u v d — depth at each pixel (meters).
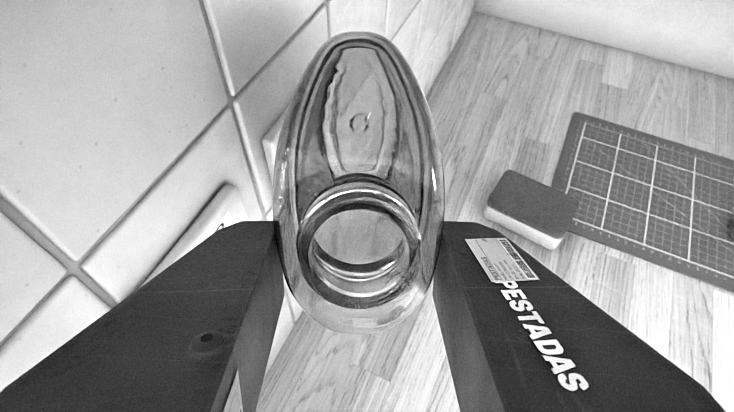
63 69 0.137
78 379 0.073
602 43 0.781
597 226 0.558
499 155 0.625
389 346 0.468
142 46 0.161
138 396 0.070
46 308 0.164
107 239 0.181
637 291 0.512
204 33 0.188
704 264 0.532
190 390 0.071
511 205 0.535
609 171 0.610
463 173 0.605
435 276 0.129
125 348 0.079
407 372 0.454
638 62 0.752
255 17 0.216
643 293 0.511
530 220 0.523
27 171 0.138
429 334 0.477
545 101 0.691
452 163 0.614
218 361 0.077
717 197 0.590
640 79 0.727
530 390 0.072
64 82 0.139
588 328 0.085
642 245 0.544
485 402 0.078
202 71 0.195
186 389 0.071
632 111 0.683
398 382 0.448
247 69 0.225
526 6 0.788
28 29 0.124
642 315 0.496
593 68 0.740
